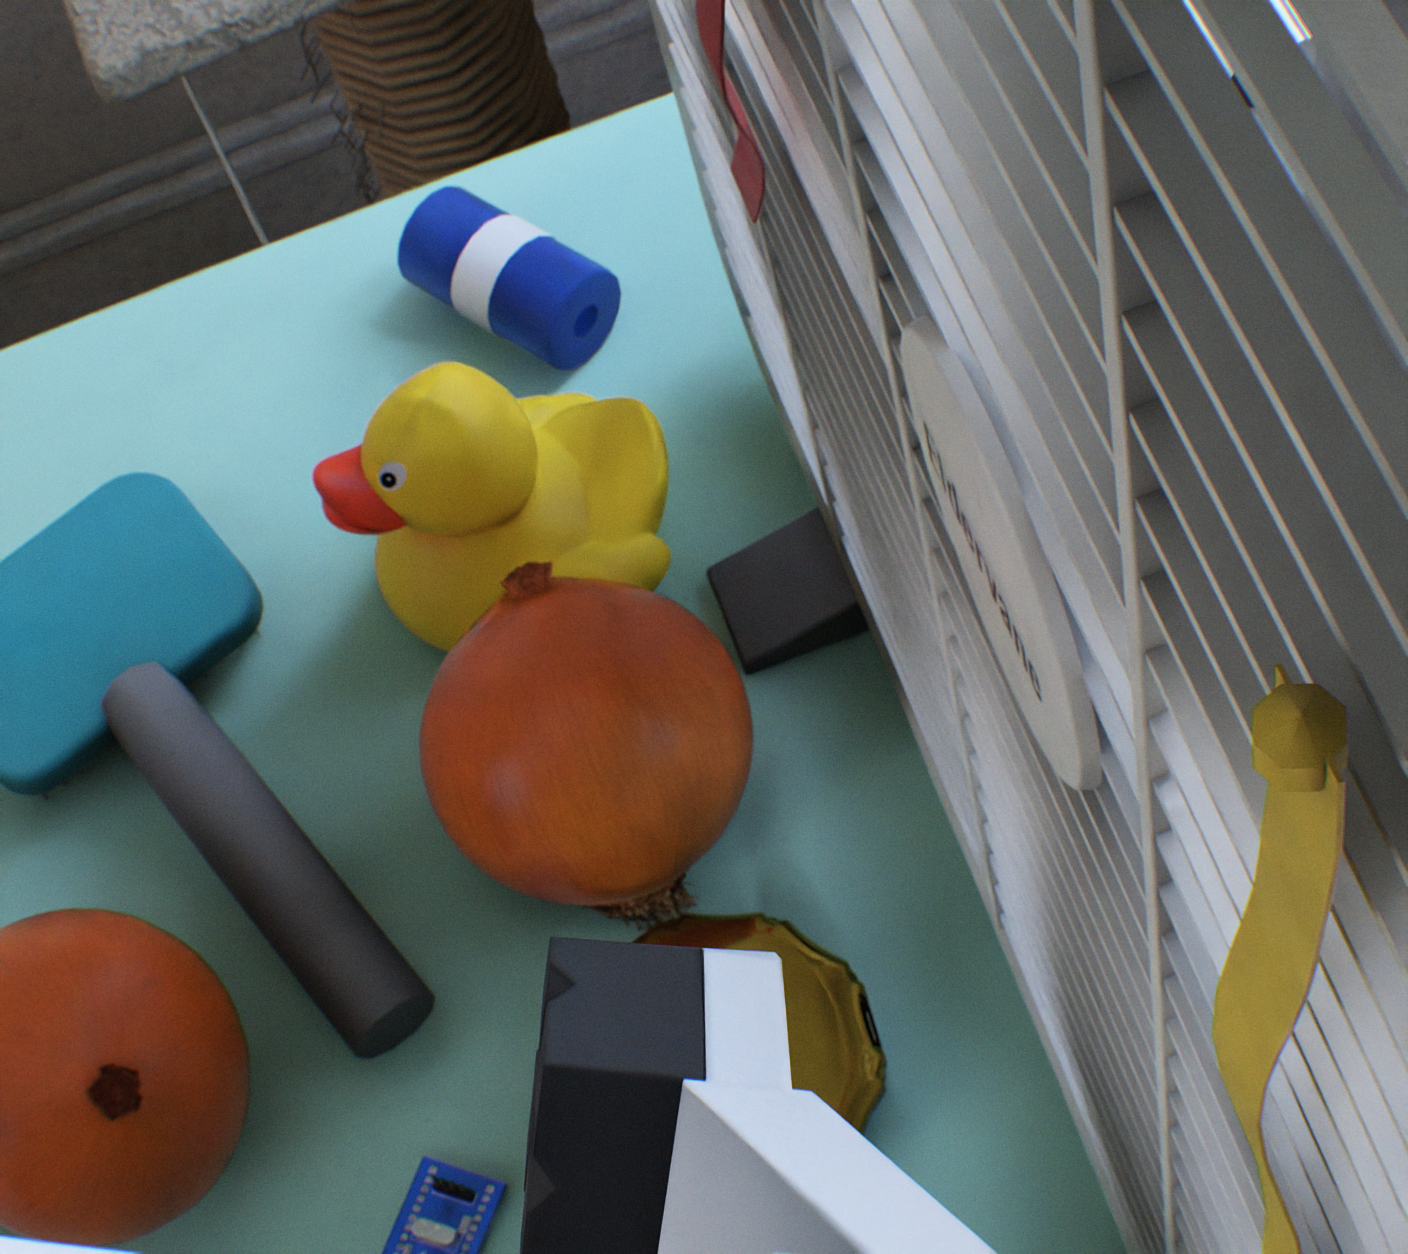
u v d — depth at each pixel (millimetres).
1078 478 318
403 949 681
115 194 1559
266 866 666
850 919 664
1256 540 236
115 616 715
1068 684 361
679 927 655
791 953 646
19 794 723
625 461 703
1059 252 275
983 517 376
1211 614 270
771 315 638
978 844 614
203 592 715
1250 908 262
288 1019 677
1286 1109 325
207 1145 619
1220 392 226
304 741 716
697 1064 158
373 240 797
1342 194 175
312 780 710
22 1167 600
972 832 616
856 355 489
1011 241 297
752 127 520
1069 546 332
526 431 680
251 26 971
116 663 709
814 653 703
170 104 1532
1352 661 212
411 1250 637
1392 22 161
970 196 321
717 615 713
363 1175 652
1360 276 173
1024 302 312
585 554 698
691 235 777
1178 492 259
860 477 572
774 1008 164
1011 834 543
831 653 702
